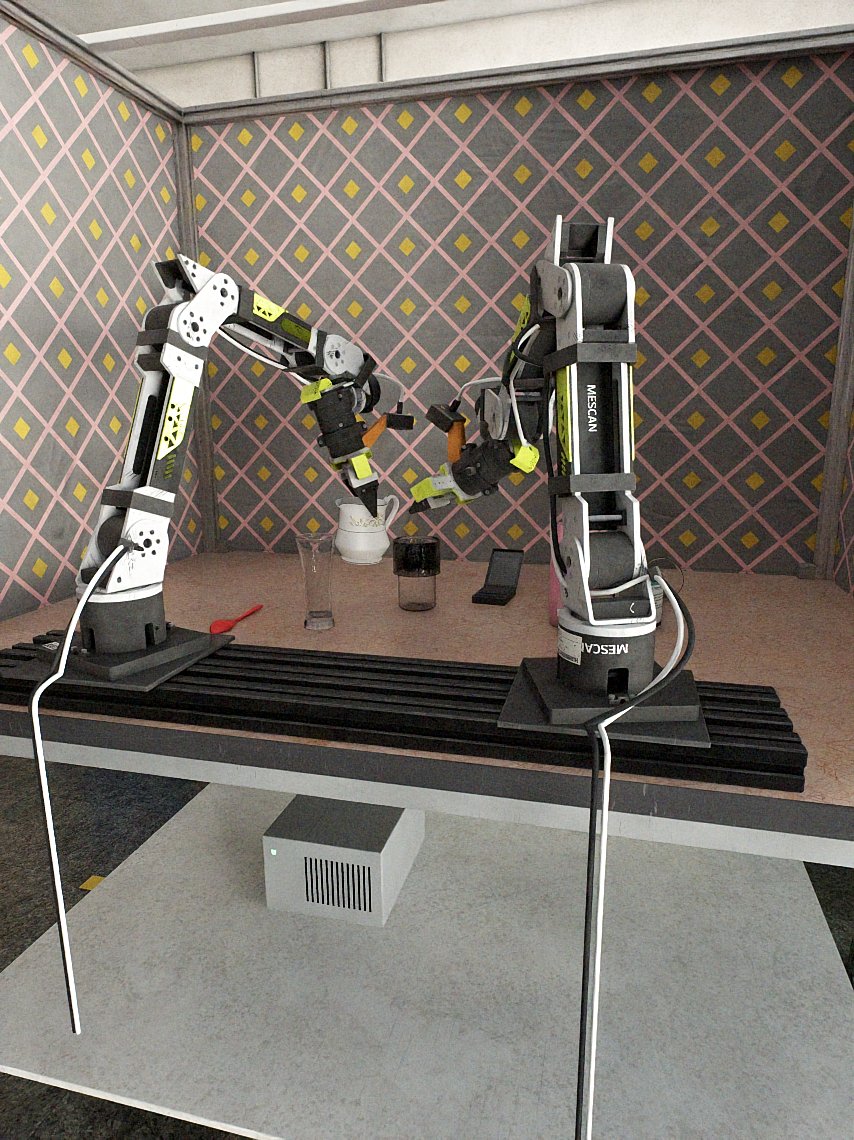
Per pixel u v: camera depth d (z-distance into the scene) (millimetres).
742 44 1270
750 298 1376
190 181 1588
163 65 3964
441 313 1525
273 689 781
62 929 805
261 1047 1061
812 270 1341
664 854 1512
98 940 1279
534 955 1236
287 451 1680
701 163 1348
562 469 736
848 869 1827
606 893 1392
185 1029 1093
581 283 689
